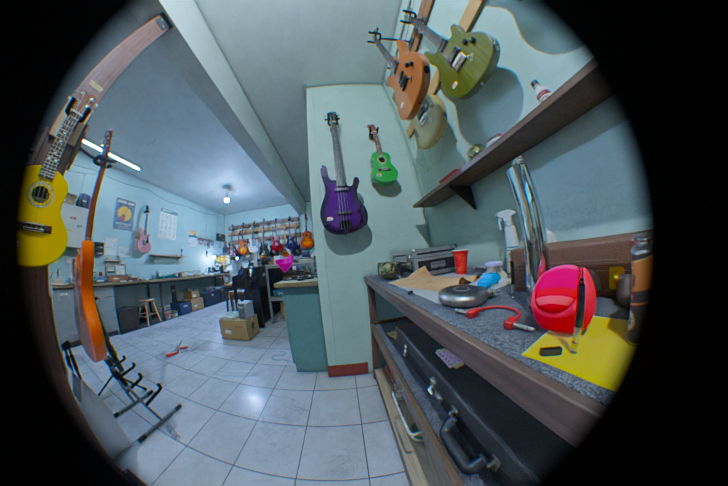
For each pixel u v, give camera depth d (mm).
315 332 1118
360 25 662
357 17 591
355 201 1014
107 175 1087
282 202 4682
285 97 1398
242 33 585
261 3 387
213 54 606
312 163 1195
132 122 823
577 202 163
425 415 254
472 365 137
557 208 233
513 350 100
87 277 171
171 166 1906
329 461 343
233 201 3991
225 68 802
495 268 389
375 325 938
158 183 2174
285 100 1441
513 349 101
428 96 594
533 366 66
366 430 505
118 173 1294
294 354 1098
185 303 2441
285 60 951
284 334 1840
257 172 2882
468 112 497
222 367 1026
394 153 1195
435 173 913
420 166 1079
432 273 699
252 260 4450
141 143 1170
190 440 293
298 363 1088
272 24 581
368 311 1064
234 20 453
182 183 2499
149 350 933
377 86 1305
